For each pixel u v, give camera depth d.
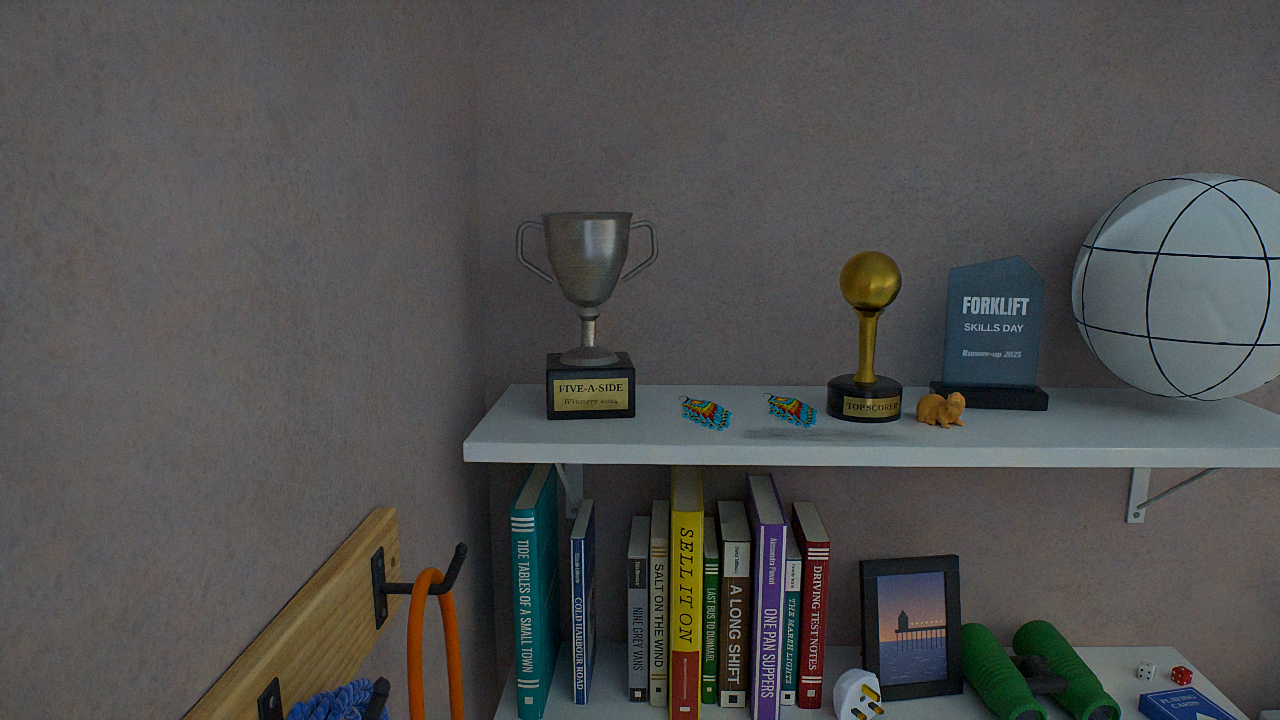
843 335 0.942
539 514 0.853
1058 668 0.882
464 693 0.876
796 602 0.873
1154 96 0.875
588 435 0.766
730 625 0.875
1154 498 0.921
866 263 0.786
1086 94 0.878
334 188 0.532
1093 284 0.787
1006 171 0.898
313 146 0.500
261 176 0.436
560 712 0.888
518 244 0.816
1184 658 0.969
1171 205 0.741
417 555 0.714
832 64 0.885
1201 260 0.707
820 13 0.875
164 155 0.350
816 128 0.899
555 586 0.974
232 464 0.409
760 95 0.894
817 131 0.899
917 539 0.985
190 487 0.372
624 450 0.740
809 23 0.878
